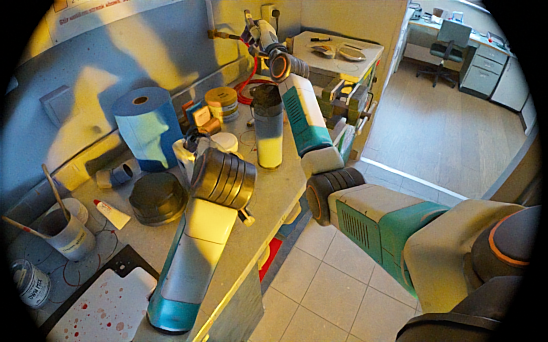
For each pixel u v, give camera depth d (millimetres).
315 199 422
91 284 510
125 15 661
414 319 113
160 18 771
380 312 1254
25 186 600
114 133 776
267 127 633
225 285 520
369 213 272
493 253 122
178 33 858
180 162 642
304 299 1321
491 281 103
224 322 642
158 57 832
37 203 624
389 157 2115
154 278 517
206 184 281
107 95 729
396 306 1271
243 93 1111
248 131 906
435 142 2260
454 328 86
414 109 2678
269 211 653
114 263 548
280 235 1358
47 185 636
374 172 1990
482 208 172
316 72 1136
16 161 555
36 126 577
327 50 1210
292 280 1397
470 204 186
